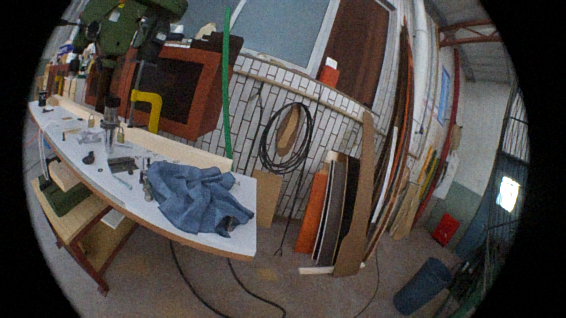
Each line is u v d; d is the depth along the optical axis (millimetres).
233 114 1127
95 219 253
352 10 1019
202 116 746
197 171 332
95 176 157
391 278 805
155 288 385
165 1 327
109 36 225
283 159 1268
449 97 1302
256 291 624
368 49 1161
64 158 114
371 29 1091
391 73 1144
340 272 838
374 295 642
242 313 466
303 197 1391
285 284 719
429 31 975
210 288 546
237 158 1224
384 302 566
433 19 866
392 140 1112
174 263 584
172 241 715
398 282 744
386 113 1256
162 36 447
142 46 420
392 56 1100
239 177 441
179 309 353
